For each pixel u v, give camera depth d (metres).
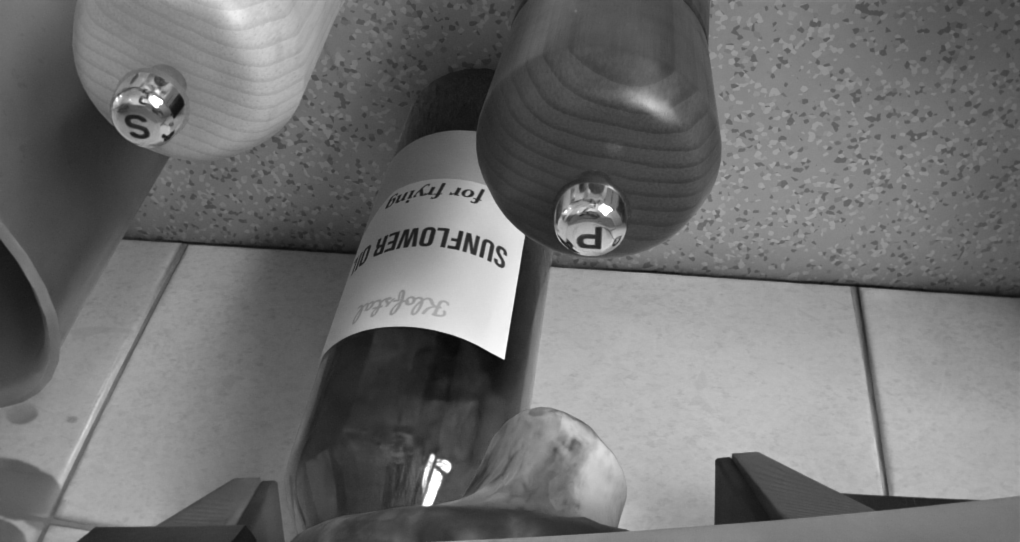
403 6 0.346
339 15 0.352
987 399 0.363
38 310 0.302
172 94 0.167
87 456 0.355
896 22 0.326
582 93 0.170
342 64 0.367
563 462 0.100
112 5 0.166
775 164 0.375
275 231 0.433
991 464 0.341
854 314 0.398
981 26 0.321
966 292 0.409
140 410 0.371
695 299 0.406
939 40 0.328
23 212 0.234
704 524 0.329
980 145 0.356
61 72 0.256
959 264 0.398
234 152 0.188
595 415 0.364
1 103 0.236
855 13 0.326
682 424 0.360
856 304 0.406
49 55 0.255
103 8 0.167
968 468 0.341
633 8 0.185
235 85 0.175
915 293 0.405
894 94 0.346
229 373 0.384
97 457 0.355
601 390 0.373
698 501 0.336
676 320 0.398
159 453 0.356
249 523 0.096
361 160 0.399
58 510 0.338
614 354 0.386
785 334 0.391
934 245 0.393
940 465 0.342
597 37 0.175
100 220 0.270
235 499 0.100
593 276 0.417
